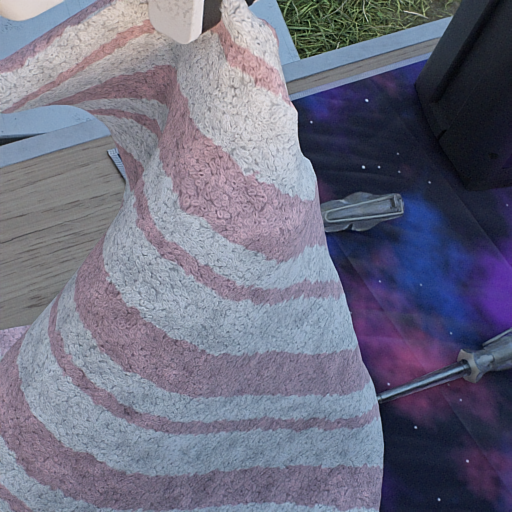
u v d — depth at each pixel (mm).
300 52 1897
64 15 961
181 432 501
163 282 446
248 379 506
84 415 482
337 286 532
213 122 418
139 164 528
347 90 814
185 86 430
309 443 588
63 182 714
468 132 770
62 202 707
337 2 1971
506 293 759
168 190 434
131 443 493
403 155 797
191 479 538
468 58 769
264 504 599
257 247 436
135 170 536
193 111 424
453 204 786
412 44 857
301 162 436
